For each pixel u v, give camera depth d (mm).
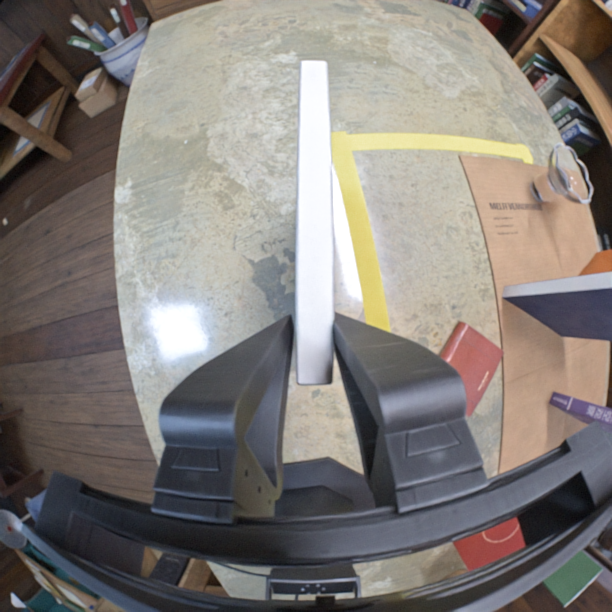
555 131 338
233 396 58
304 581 188
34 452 1030
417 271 332
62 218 1045
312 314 105
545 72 395
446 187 333
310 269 105
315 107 106
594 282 163
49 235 1043
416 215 332
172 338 327
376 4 336
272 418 91
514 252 329
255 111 331
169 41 330
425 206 332
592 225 338
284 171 330
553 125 339
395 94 333
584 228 333
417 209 332
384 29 335
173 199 328
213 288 328
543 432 329
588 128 367
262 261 329
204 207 329
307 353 105
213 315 328
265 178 330
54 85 774
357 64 333
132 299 327
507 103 337
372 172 332
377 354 70
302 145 106
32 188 1040
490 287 333
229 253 329
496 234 329
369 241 331
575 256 332
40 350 1038
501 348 331
